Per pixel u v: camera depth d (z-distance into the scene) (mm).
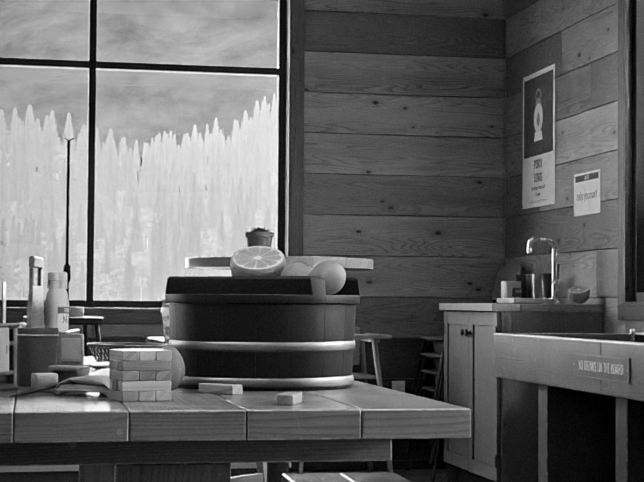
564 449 5746
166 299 2616
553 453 5737
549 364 5508
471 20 8319
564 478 5742
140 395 2222
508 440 6765
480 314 7033
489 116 8319
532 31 7916
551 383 5485
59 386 2360
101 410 2042
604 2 6929
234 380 2506
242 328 2504
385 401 2268
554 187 7536
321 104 8139
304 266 2647
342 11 8183
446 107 8273
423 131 8243
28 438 2012
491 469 6834
